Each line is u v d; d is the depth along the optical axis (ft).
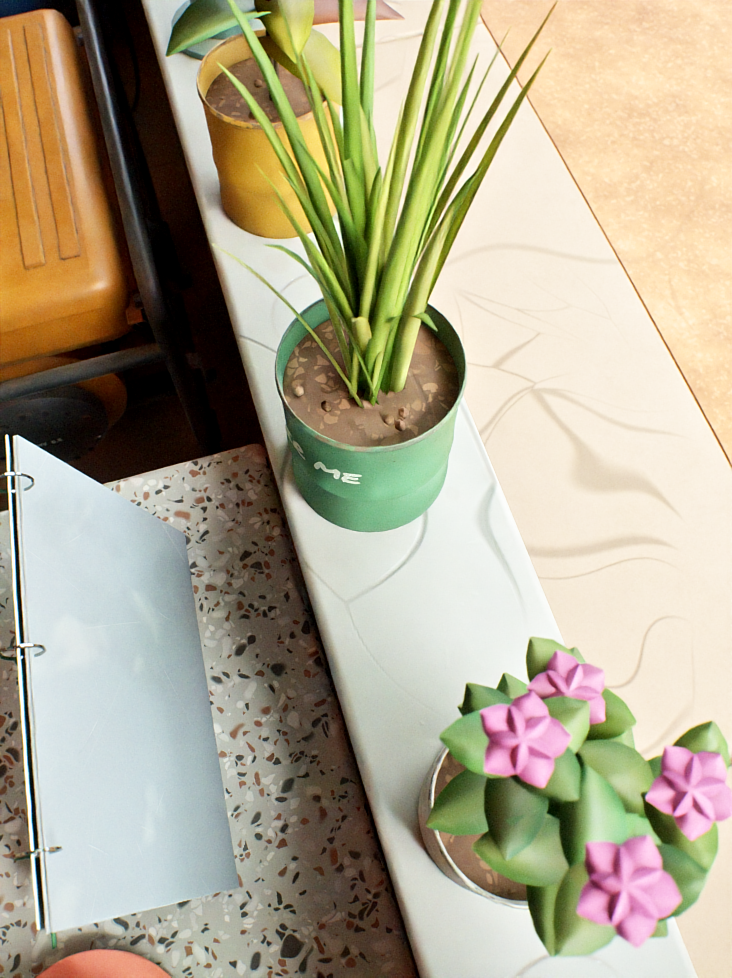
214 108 2.057
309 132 2.004
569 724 1.001
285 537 2.428
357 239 1.205
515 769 0.883
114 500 2.070
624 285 4.602
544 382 4.331
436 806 1.136
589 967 1.552
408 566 1.900
